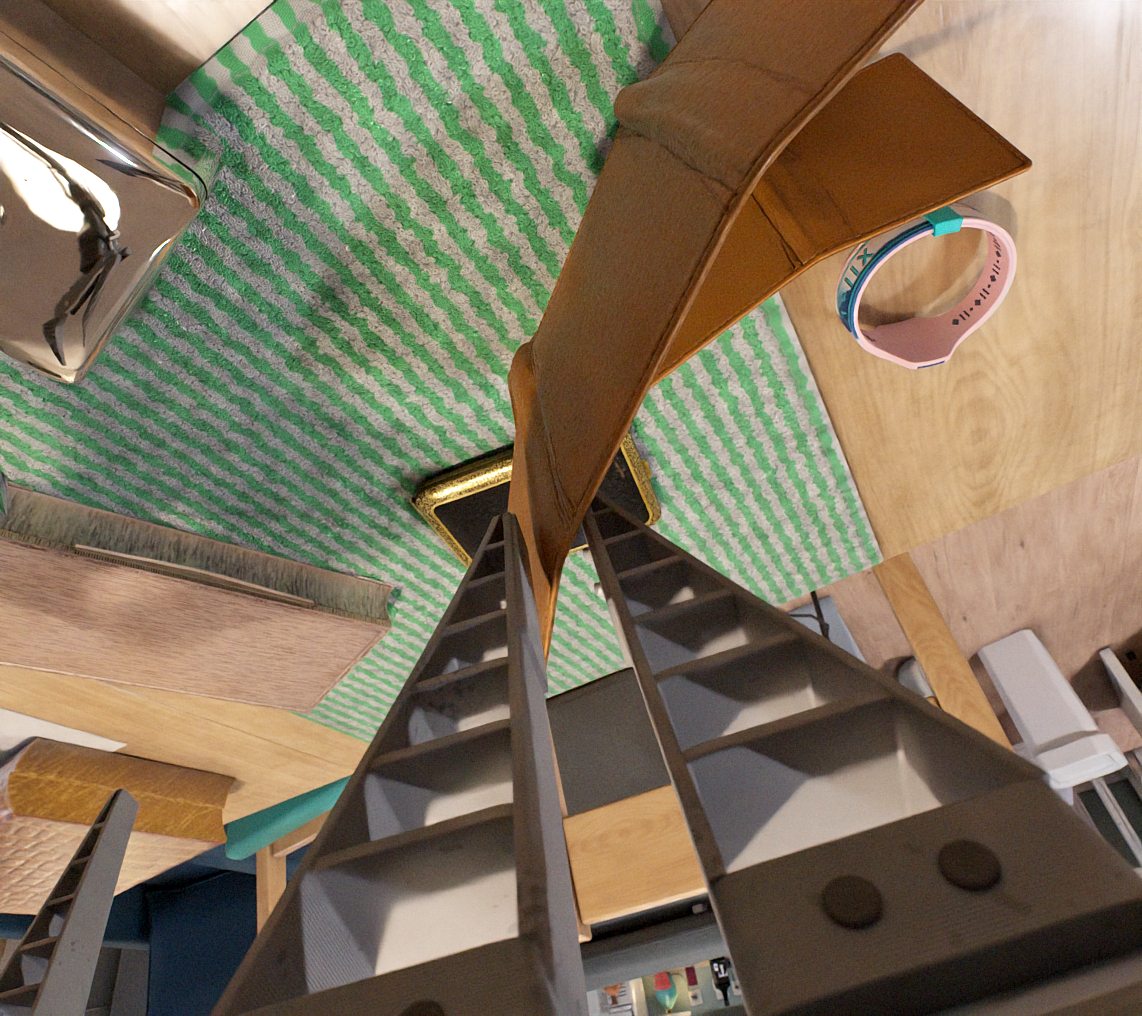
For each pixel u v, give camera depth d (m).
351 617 0.395
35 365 0.230
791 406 0.361
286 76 0.217
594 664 0.541
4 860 0.530
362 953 0.082
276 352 0.291
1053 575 2.215
